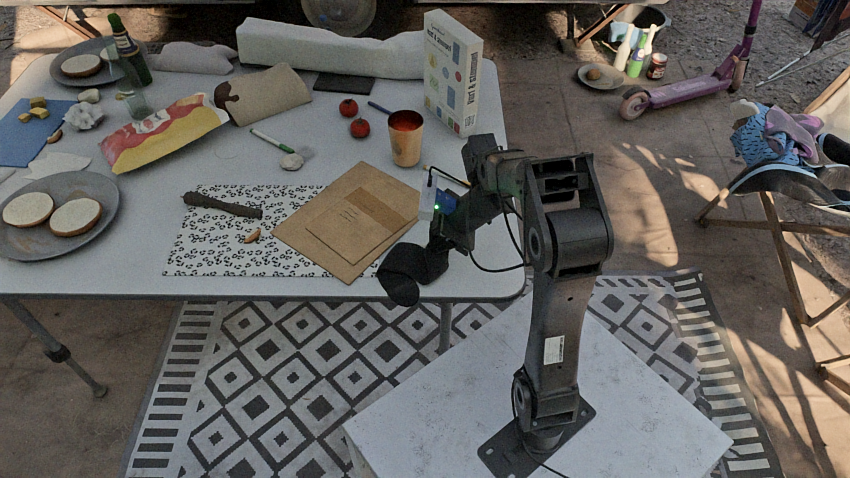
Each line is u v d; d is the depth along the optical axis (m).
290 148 1.273
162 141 1.225
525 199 0.607
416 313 1.805
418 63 1.430
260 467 1.477
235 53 1.518
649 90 2.511
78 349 1.707
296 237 1.103
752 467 1.482
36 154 1.262
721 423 1.572
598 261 0.597
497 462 0.805
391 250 1.077
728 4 3.254
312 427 1.551
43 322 1.767
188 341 1.724
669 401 0.880
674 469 0.811
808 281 1.915
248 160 1.262
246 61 1.457
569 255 0.580
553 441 0.789
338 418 1.572
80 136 1.312
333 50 1.419
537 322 0.672
